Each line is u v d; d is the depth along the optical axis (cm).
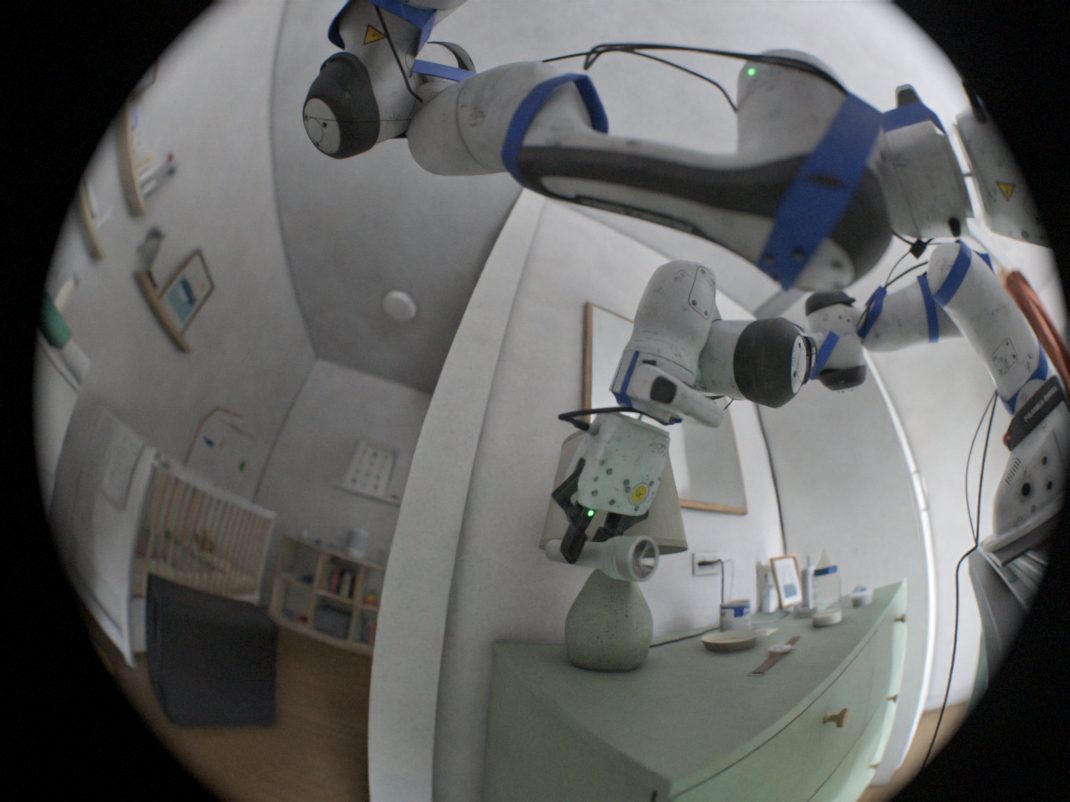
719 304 163.6
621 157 13.2
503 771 23.1
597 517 39.1
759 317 137.2
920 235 8.7
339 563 199.1
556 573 57.4
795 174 8.2
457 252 172.6
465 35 65.8
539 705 24.3
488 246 168.5
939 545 46.3
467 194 139.7
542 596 53.9
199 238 72.6
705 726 13.5
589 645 33.7
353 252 169.3
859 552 58.3
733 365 28.6
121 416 41.0
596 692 24.1
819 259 10.1
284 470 212.3
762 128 9.3
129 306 37.6
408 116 20.5
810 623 37.4
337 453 244.7
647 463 30.7
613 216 146.0
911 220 8.2
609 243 139.8
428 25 11.3
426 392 314.6
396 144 111.2
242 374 152.6
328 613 155.6
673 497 43.3
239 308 130.8
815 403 93.1
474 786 25.7
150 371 61.3
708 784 7.2
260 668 44.0
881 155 7.5
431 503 52.2
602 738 13.9
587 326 95.6
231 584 84.7
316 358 274.6
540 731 21.5
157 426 70.1
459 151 20.6
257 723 27.7
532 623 50.3
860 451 69.9
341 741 48.0
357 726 63.4
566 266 112.6
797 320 108.0
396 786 19.1
